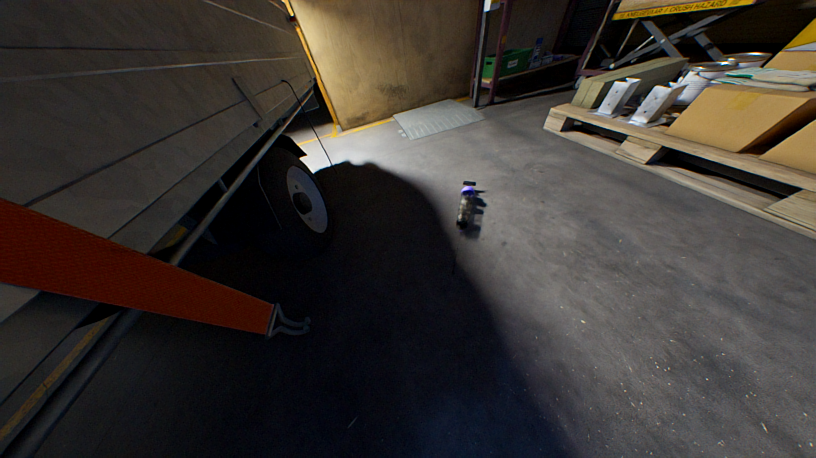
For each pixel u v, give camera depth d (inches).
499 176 40.43
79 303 5.50
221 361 25.13
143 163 7.41
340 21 60.33
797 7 49.56
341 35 62.85
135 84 7.99
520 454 14.87
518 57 66.05
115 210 6.26
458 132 60.29
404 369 20.53
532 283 23.93
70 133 5.81
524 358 19.01
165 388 24.10
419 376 19.83
